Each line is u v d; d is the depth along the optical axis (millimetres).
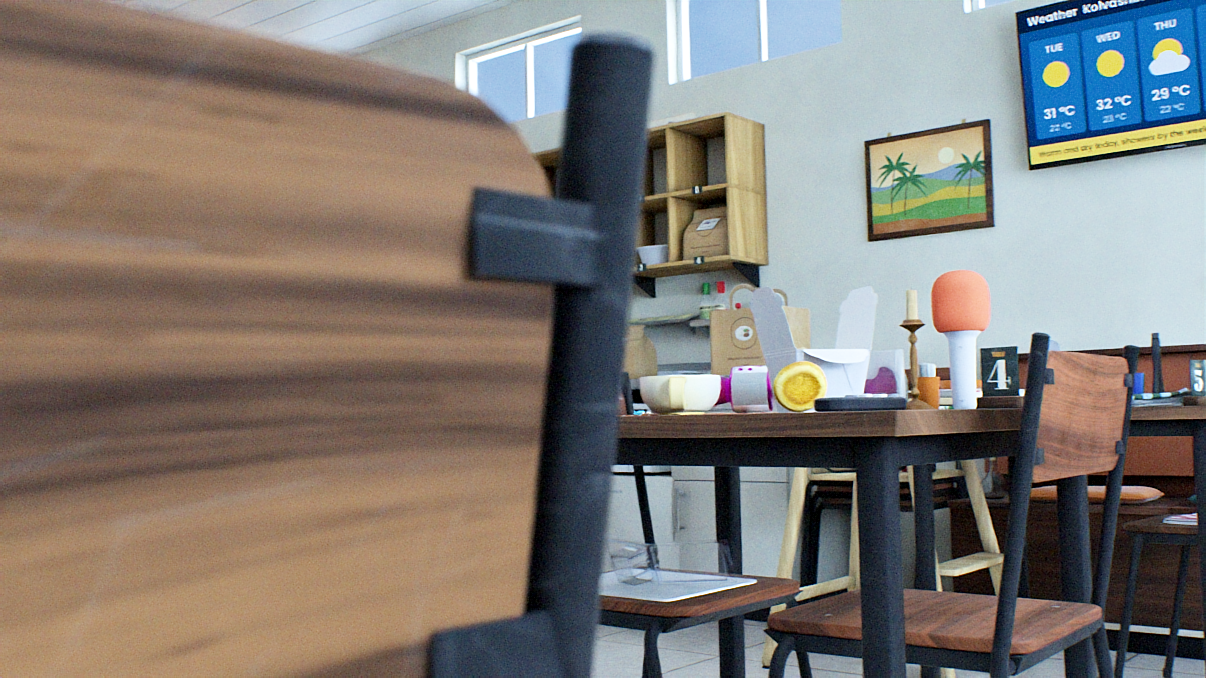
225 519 229
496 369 273
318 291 238
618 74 286
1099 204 4070
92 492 210
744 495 4261
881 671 1400
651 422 1594
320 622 247
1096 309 4062
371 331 248
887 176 4558
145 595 219
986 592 3866
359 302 245
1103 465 1716
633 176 291
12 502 201
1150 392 3887
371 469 251
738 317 4301
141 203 211
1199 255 3862
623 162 288
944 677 3141
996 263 4292
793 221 4838
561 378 291
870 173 4605
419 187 252
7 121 194
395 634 261
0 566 201
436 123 254
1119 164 4034
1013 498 1457
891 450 1424
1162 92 3857
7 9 192
